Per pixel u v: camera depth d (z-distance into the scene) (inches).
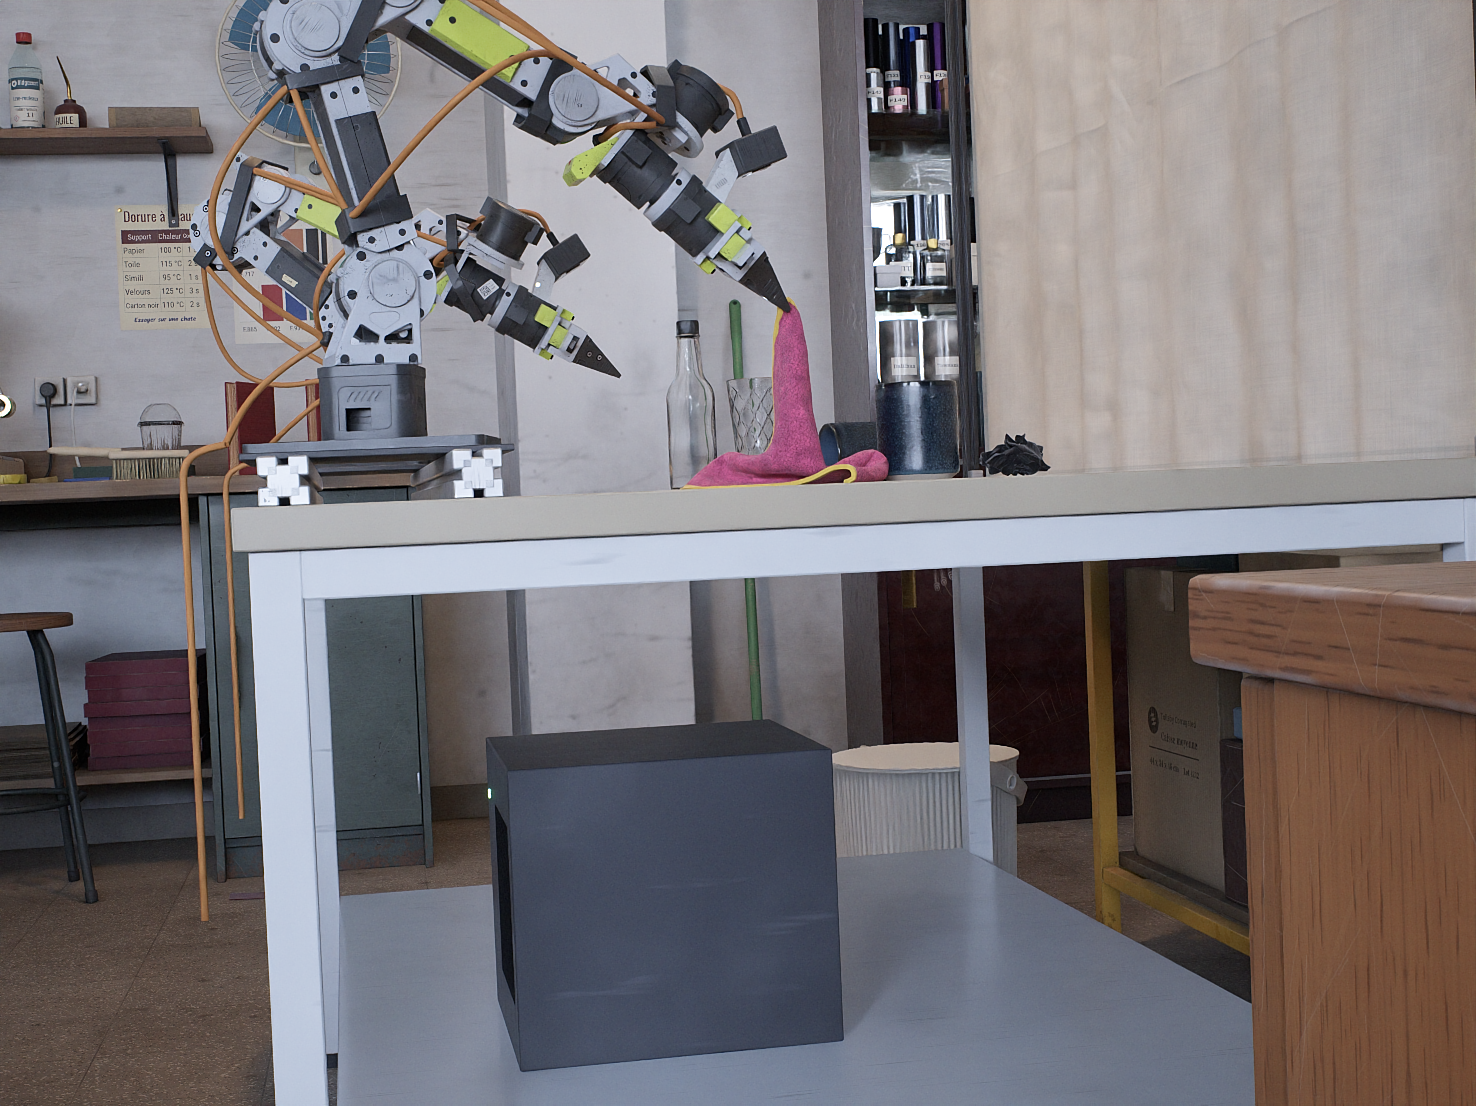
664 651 172.60
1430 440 69.29
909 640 175.39
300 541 55.67
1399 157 70.00
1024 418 110.39
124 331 188.73
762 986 76.10
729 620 186.37
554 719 171.03
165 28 188.87
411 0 69.44
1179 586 118.78
